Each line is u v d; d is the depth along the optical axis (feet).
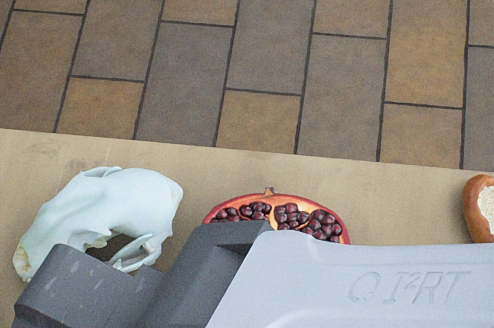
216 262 1.626
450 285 1.291
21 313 1.842
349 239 2.580
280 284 1.487
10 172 2.889
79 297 1.812
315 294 1.429
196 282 1.613
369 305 1.353
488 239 2.661
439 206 2.792
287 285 1.477
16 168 2.894
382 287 1.360
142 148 2.911
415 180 2.833
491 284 1.252
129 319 1.794
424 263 1.353
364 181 2.836
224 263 1.624
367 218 2.782
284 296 1.465
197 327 1.534
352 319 1.366
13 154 2.917
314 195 2.821
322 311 1.402
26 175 2.883
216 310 1.536
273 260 1.532
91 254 2.759
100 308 1.805
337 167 2.860
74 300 1.809
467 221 2.716
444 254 1.342
